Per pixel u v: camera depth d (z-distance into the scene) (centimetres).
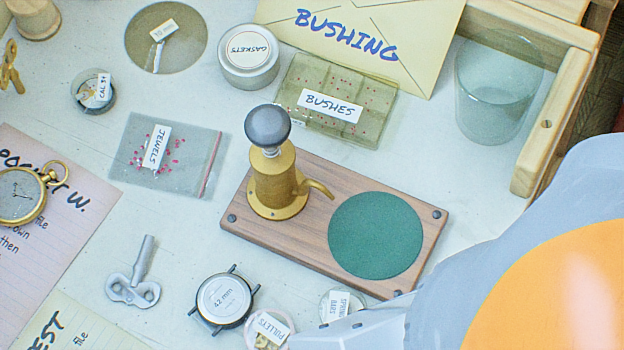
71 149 101.2
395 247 94.9
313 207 96.7
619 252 51.9
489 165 98.9
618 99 203.0
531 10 98.4
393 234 95.3
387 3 100.6
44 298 96.0
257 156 91.0
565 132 191.7
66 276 96.7
